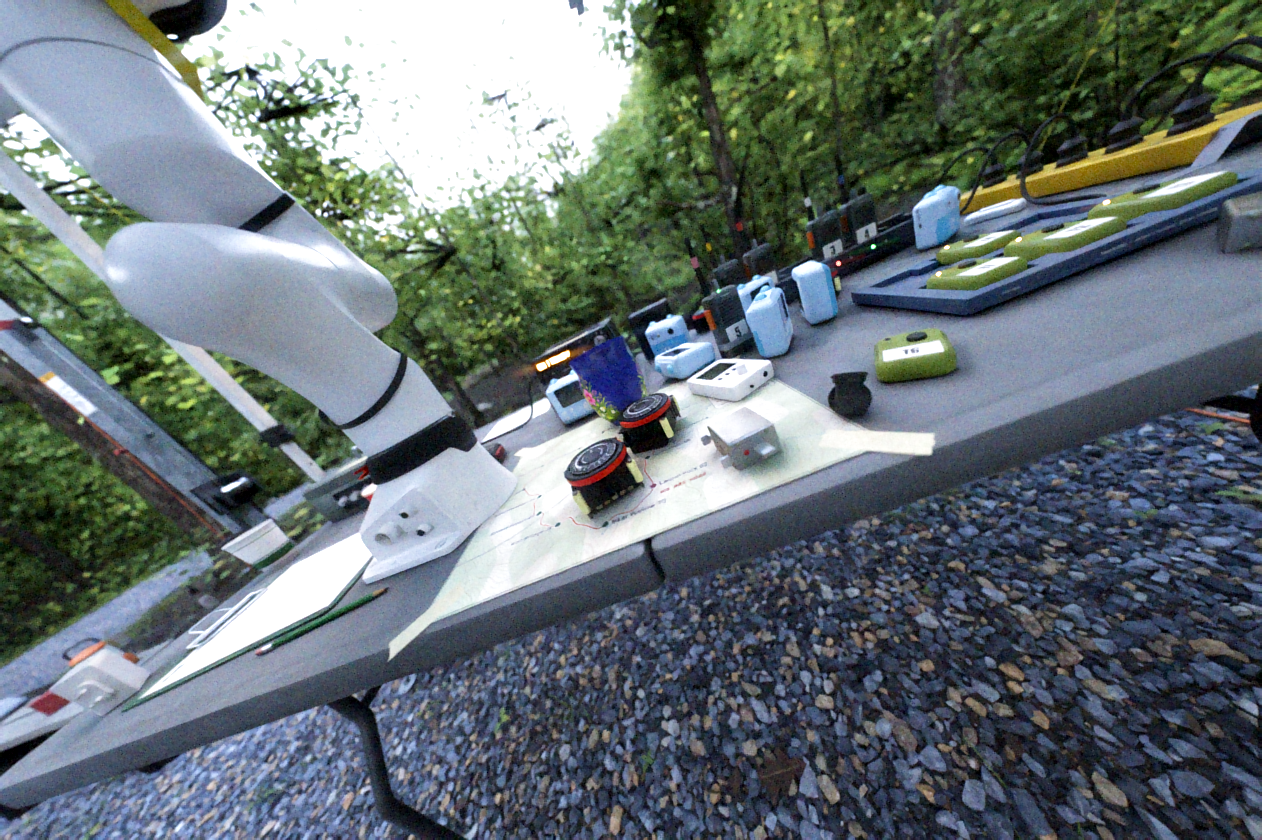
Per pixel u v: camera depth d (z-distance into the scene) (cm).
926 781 52.4
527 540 32.3
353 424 34.1
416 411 37.4
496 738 87.8
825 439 25.8
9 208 306.1
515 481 46.7
